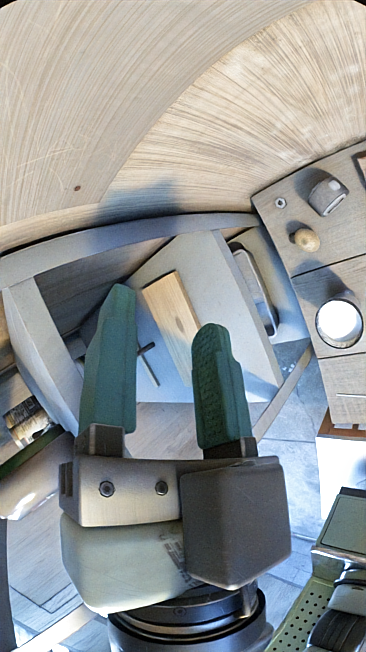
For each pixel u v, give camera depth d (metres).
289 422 1.619
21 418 0.645
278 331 0.783
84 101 0.062
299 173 0.293
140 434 1.588
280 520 0.062
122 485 0.061
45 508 1.112
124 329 0.096
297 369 0.517
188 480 0.067
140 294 0.605
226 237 0.716
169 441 1.730
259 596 0.074
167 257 0.479
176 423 1.787
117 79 0.055
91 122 0.081
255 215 0.495
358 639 0.146
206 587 0.056
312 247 0.325
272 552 0.055
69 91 0.051
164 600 0.051
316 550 0.353
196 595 0.054
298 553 2.128
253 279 0.707
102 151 0.113
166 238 0.461
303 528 2.157
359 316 0.297
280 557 0.056
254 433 0.389
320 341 0.444
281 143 0.197
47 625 0.847
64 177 0.120
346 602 0.241
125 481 0.063
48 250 0.206
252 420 1.884
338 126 0.155
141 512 0.061
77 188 0.140
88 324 0.936
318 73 0.067
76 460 0.060
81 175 0.128
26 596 0.852
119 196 0.215
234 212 0.463
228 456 0.115
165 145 0.154
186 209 0.344
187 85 0.073
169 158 0.179
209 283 0.445
